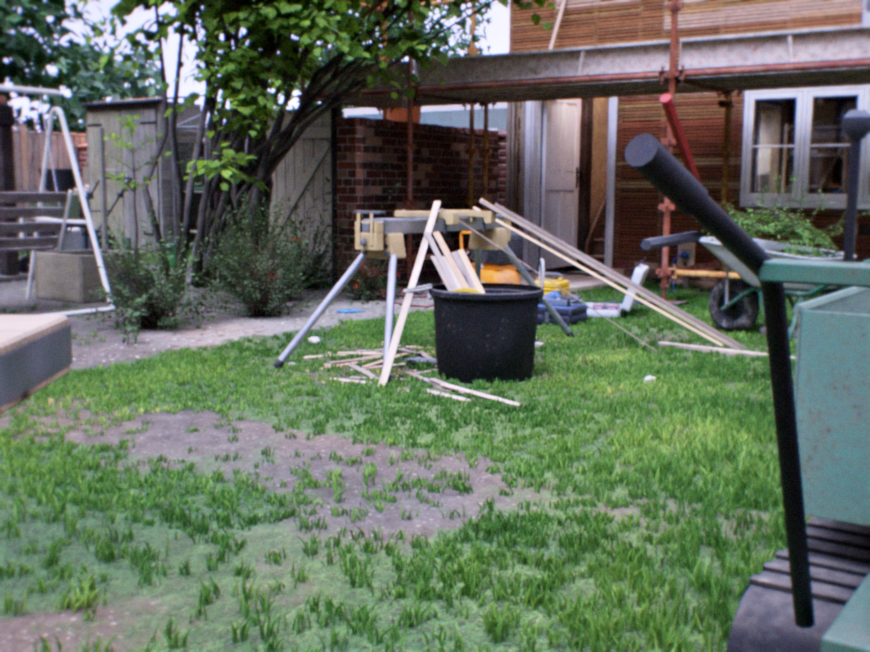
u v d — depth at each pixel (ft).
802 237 19.168
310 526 8.600
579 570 7.629
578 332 20.273
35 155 48.350
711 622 6.680
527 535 8.452
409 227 16.764
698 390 14.613
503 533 8.392
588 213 36.215
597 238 36.590
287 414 13.018
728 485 9.887
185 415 12.914
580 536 8.290
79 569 7.622
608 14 31.249
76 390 14.078
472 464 10.587
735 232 3.706
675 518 8.848
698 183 3.440
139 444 11.448
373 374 15.689
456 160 34.337
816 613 5.022
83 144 50.264
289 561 7.909
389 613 6.958
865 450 5.298
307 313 23.470
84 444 11.428
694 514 9.074
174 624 6.755
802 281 3.841
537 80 27.047
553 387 14.934
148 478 9.999
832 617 4.978
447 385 14.586
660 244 3.349
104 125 45.134
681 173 3.329
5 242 22.404
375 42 25.608
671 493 9.590
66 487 9.607
